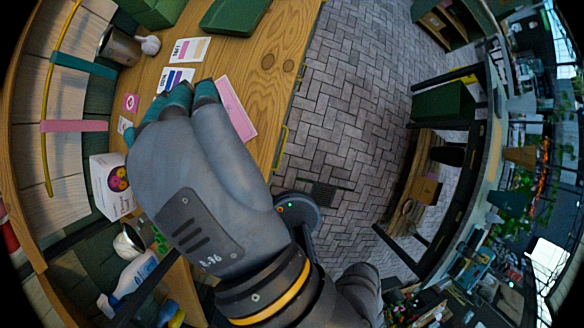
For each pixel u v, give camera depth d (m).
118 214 0.177
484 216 0.490
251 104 0.244
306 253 0.720
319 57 1.050
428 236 1.626
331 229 1.336
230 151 0.053
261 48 0.225
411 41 1.061
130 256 0.202
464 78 0.968
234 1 0.188
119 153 0.214
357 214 1.336
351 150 1.213
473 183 0.463
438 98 0.832
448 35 0.850
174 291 0.317
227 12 0.194
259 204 0.057
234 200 0.052
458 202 0.567
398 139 1.243
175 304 0.320
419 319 0.899
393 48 1.072
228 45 0.216
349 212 1.320
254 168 0.062
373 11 0.971
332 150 1.197
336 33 1.013
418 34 1.045
